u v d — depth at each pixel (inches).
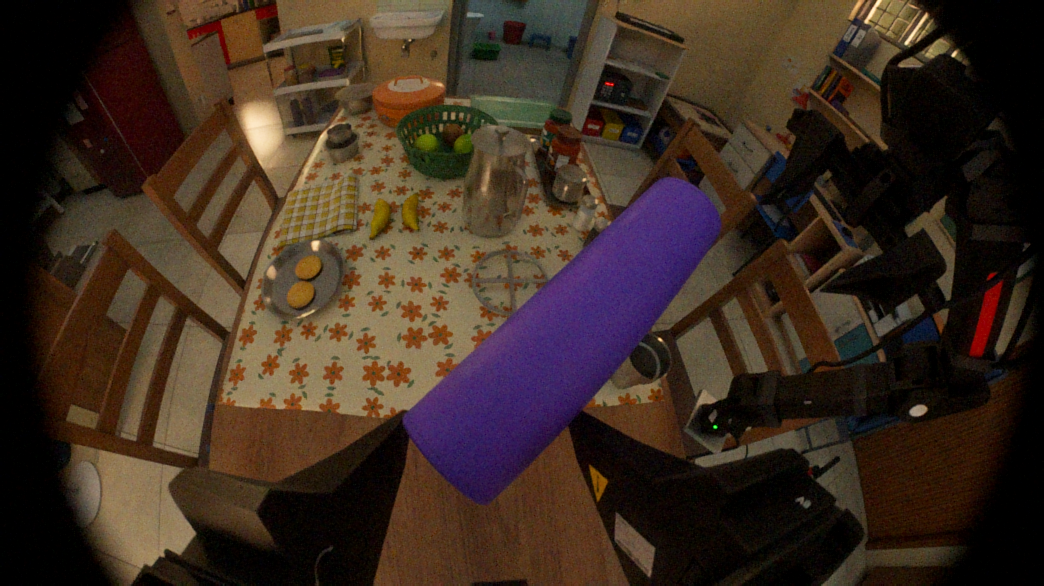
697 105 88.53
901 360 8.26
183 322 19.87
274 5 82.51
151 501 21.08
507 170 19.71
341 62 62.17
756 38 65.50
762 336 26.73
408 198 23.90
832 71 45.06
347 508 2.37
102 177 36.30
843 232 46.36
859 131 43.00
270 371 15.69
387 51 66.84
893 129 4.45
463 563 12.93
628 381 18.22
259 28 89.53
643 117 88.83
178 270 43.16
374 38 62.39
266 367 15.73
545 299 4.53
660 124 99.00
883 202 4.52
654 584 2.29
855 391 9.69
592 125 86.60
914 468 32.74
